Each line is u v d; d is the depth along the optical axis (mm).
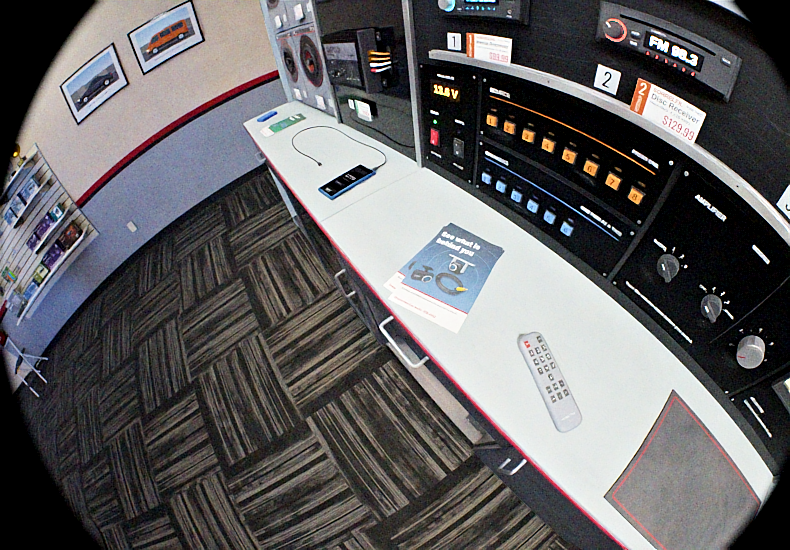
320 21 668
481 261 541
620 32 182
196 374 1319
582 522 356
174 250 2043
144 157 1616
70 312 1529
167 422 1113
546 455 322
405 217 637
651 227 322
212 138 2020
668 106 201
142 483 829
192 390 1254
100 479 728
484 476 975
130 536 545
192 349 1423
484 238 580
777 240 140
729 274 225
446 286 513
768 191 133
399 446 1091
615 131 294
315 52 828
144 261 2020
